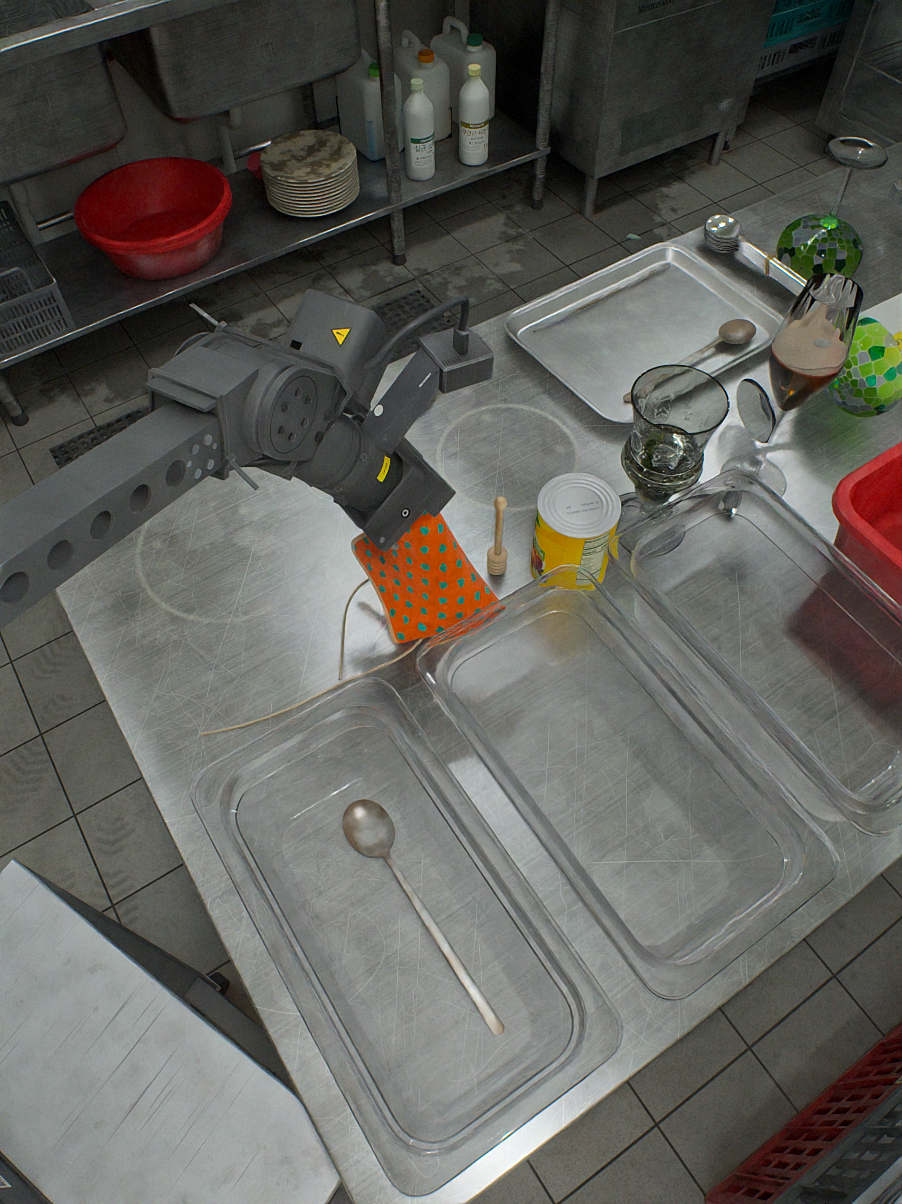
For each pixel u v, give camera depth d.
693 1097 1.321
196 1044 0.694
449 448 0.941
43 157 1.734
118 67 2.175
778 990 1.404
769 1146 1.256
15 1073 0.681
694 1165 1.269
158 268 2.096
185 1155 0.650
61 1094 0.673
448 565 0.749
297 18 1.817
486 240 2.538
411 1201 0.566
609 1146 1.286
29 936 0.742
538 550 0.800
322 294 0.554
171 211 2.282
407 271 2.461
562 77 2.338
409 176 2.367
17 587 0.392
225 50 1.783
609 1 2.056
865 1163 0.929
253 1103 0.669
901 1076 1.093
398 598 0.796
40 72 1.615
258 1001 0.638
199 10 1.650
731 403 0.973
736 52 2.381
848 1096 1.218
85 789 1.617
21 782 1.626
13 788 1.619
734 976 0.642
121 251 2.012
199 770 0.740
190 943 1.462
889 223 1.164
